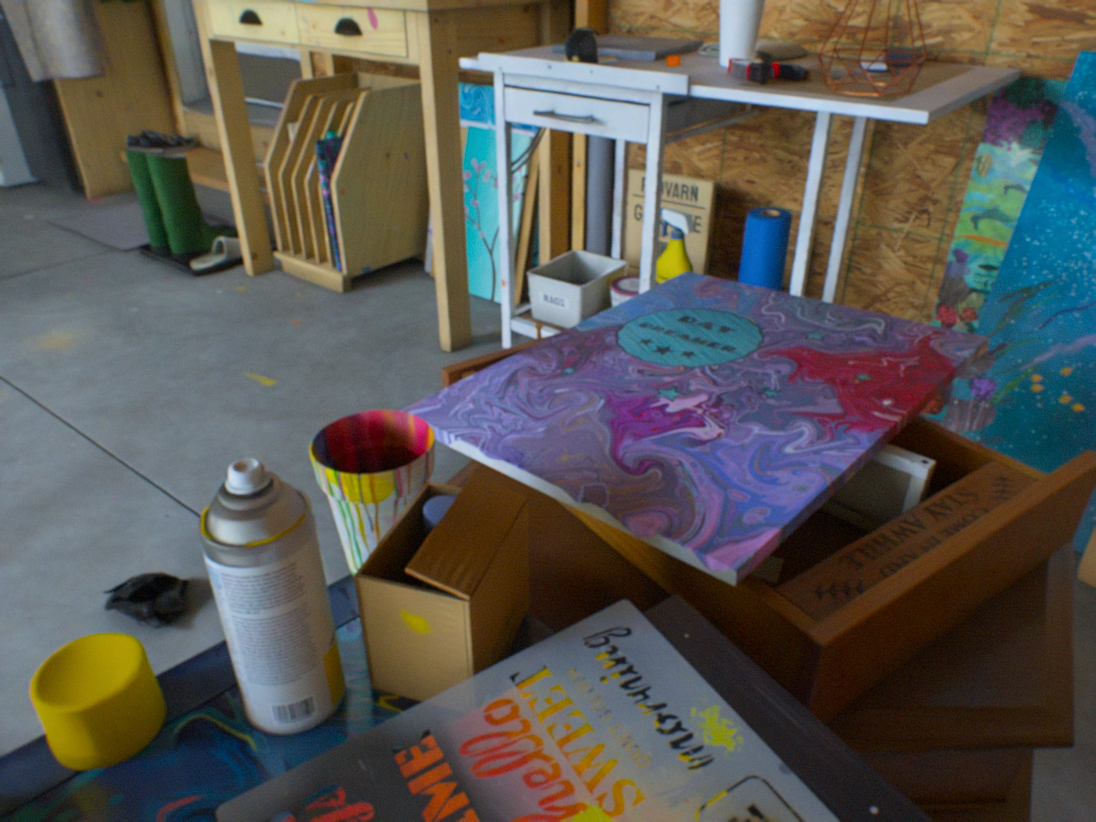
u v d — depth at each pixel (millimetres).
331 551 1555
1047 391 1585
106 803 486
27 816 479
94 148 3559
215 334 2398
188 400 2059
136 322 2472
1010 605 723
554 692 497
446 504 575
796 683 587
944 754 653
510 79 1760
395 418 654
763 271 1965
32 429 1938
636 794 438
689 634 527
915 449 871
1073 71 1593
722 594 670
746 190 2154
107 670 508
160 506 1678
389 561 551
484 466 912
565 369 912
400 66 2761
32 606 1428
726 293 1078
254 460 467
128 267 2880
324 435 630
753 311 1019
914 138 1850
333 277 2646
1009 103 1690
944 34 1734
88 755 499
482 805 439
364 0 1922
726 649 515
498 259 2570
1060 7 1594
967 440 829
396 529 554
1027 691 641
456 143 2059
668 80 1463
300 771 464
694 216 2079
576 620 707
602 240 2414
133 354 2284
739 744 459
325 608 511
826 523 814
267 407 2028
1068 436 1562
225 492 466
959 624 703
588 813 431
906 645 646
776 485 689
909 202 1911
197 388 2113
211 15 2368
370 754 470
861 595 595
